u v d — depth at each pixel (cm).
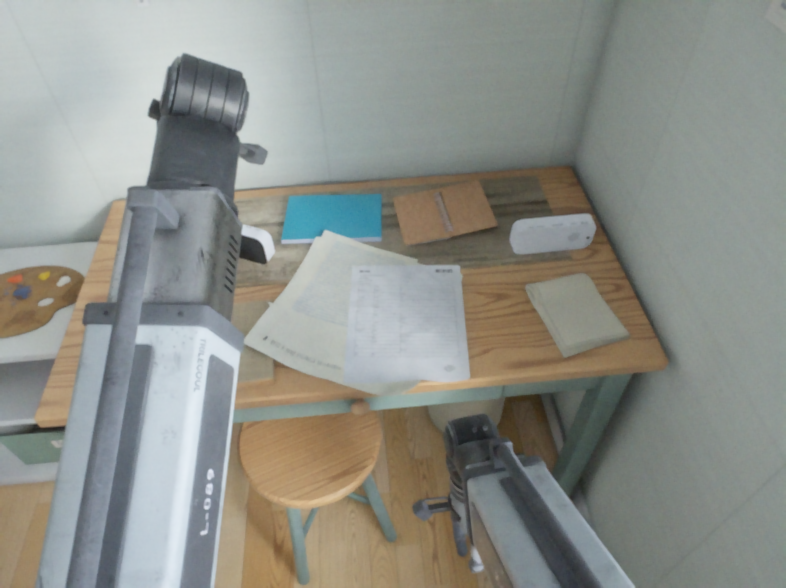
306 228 122.4
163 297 39.8
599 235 120.2
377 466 166.4
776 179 71.9
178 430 36.3
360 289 111.5
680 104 91.6
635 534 122.1
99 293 113.3
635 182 108.8
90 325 38.6
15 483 165.5
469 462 65.4
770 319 75.2
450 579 145.6
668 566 108.7
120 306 35.8
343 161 132.7
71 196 133.2
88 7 103.5
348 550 151.0
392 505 158.7
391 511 157.6
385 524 144.0
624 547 128.4
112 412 34.0
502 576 49.3
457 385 98.2
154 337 38.2
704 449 93.2
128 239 37.4
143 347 37.7
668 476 105.8
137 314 36.3
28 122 118.7
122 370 34.9
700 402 93.2
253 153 62.0
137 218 37.6
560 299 107.5
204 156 43.9
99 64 111.2
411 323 105.7
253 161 62.8
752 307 78.5
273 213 127.8
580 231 113.7
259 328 102.6
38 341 121.1
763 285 76.0
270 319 104.9
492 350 101.3
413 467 165.9
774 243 73.3
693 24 86.3
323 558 149.9
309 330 105.3
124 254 40.9
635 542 122.4
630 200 111.5
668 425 104.2
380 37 112.2
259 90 118.1
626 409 121.3
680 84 91.1
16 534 156.3
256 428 123.9
